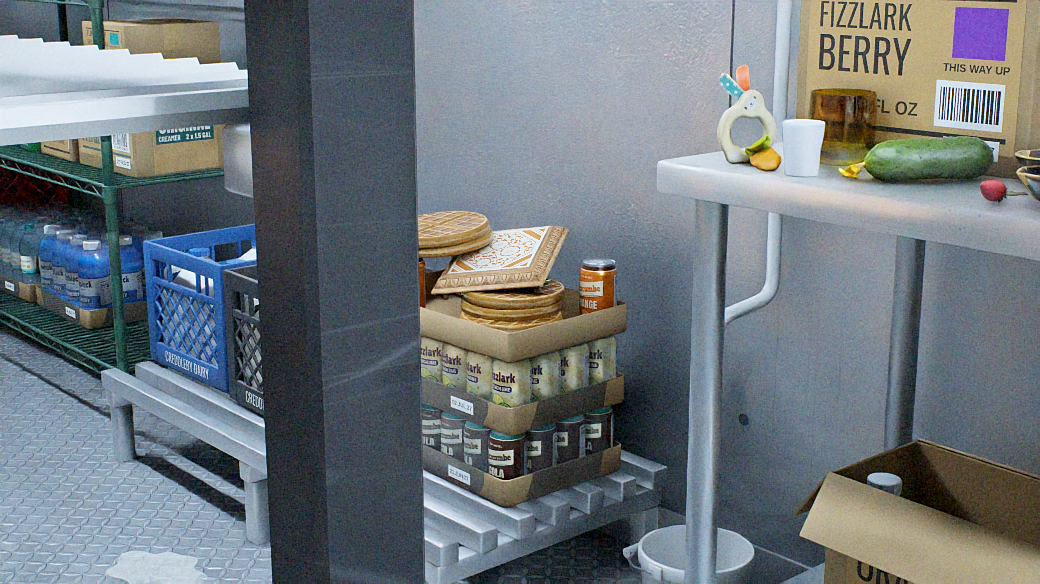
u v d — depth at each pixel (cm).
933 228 140.5
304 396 27.8
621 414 262.7
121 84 30.8
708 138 235.3
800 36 171.9
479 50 277.1
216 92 29.0
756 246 231.1
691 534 178.8
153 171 317.2
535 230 248.2
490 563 225.7
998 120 154.5
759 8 222.7
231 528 273.1
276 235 27.6
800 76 172.8
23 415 338.4
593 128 256.0
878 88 165.0
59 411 341.2
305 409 27.9
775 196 155.2
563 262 268.2
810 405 227.8
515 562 258.0
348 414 28.2
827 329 222.7
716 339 172.0
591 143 257.0
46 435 324.7
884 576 172.7
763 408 235.6
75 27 418.1
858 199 146.8
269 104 27.0
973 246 137.5
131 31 310.8
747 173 158.5
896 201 143.4
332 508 28.3
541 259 238.7
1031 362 196.4
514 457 230.4
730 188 159.9
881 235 212.1
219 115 29.0
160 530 272.3
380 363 28.5
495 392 228.7
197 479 298.0
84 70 34.3
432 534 221.0
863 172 159.0
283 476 29.0
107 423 332.7
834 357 222.5
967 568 158.9
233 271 277.8
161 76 31.4
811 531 174.5
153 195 396.7
